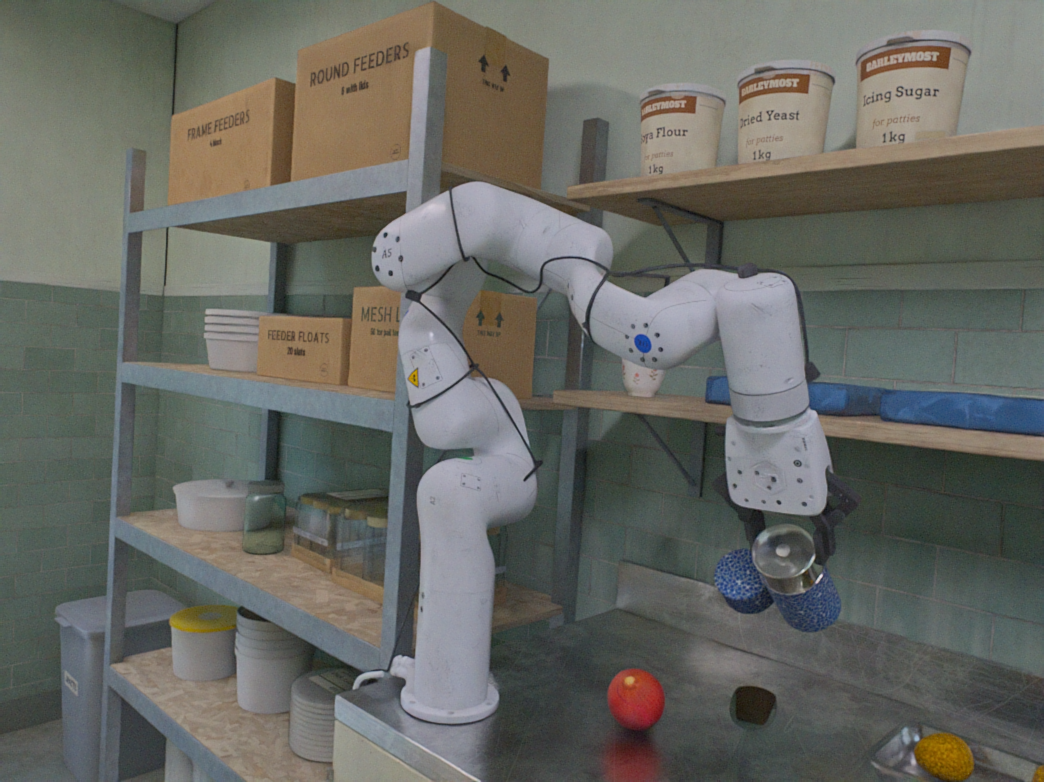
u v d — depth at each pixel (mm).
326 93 1497
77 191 2665
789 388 769
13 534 2601
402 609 1228
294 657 1820
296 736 1641
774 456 802
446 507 963
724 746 956
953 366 1096
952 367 1097
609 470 1498
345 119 1456
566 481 1516
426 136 1193
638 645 1279
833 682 1178
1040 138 813
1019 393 1041
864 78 1010
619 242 1496
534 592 1596
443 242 901
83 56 2648
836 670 1183
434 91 1197
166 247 2992
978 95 1084
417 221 924
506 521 1041
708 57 1371
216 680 1975
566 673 1146
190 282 2754
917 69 960
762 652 1264
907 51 963
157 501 2904
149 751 2442
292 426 2273
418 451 1227
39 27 2550
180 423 2780
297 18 2296
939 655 1087
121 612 2036
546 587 1602
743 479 838
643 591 1421
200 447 2671
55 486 2680
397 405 1226
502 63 1429
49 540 2679
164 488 2864
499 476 1012
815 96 1079
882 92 984
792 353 761
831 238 1220
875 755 909
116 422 2011
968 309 1084
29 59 2537
